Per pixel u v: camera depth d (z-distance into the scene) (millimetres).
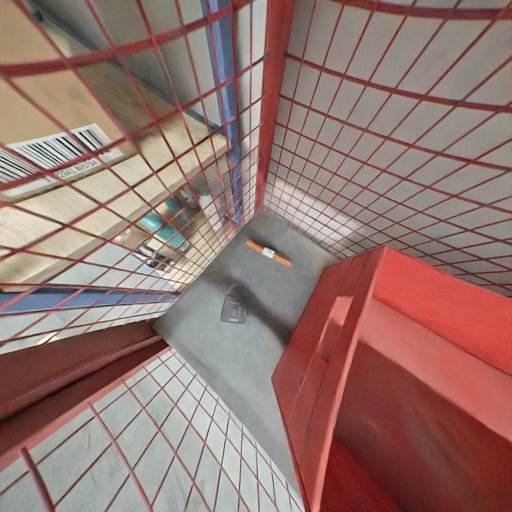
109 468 712
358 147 216
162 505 681
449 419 252
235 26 210
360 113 191
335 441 220
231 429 754
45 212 207
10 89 169
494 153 167
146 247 485
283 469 230
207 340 286
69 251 188
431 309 244
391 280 240
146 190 231
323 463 117
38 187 212
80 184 229
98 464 717
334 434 235
